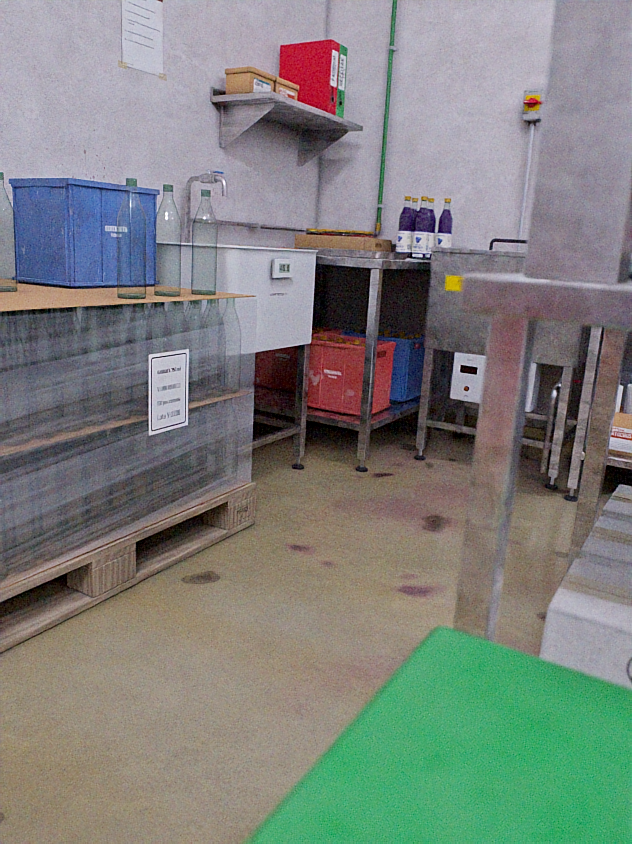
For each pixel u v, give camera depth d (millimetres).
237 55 2996
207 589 1798
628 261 601
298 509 2381
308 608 1733
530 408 2722
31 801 1085
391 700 477
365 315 3721
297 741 1261
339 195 3675
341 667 1495
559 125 565
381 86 3443
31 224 1950
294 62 3171
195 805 1101
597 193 559
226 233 3147
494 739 443
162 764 1184
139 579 1806
